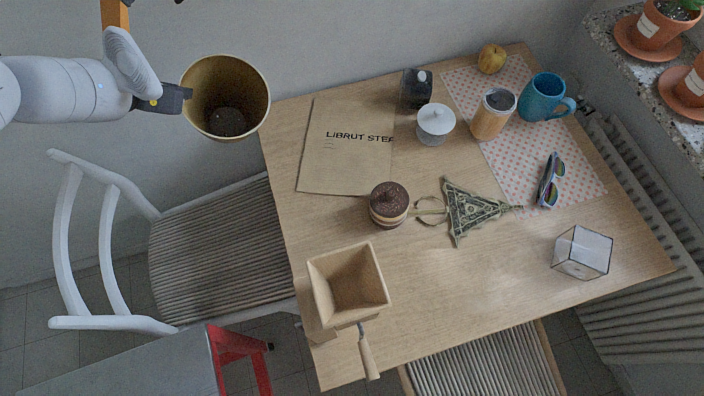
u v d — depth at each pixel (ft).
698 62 2.397
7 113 1.048
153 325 2.937
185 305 3.528
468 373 3.318
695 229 2.958
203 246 3.789
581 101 3.509
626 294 3.553
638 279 2.638
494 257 2.702
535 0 3.242
